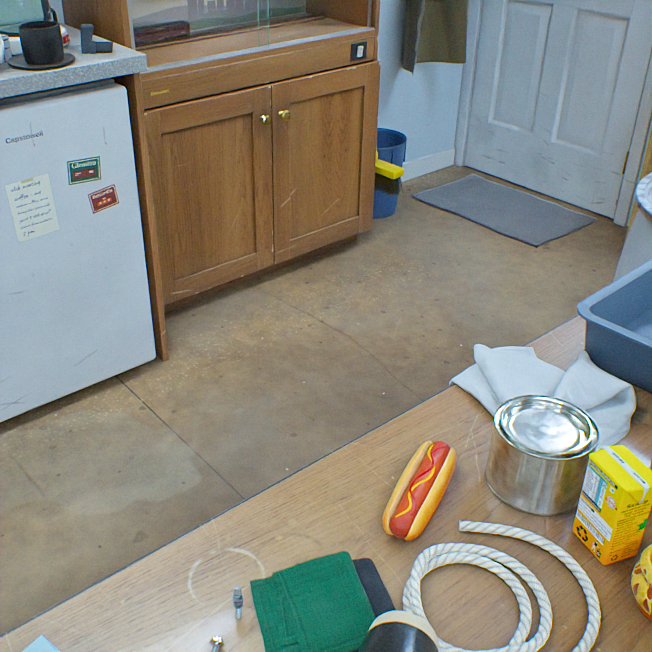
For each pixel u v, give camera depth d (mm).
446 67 3468
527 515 841
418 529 795
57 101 1813
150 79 2181
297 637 708
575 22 3067
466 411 992
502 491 854
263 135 2482
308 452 2026
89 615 737
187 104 2264
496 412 865
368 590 750
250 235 2630
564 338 1133
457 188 3493
